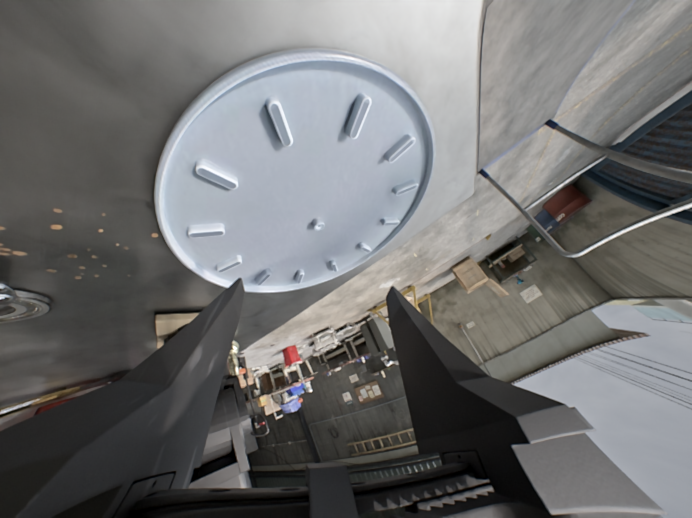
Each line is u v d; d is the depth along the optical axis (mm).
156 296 154
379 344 4263
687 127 1681
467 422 56
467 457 53
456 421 60
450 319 5235
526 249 4131
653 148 1848
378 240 220
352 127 96
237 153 90
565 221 3104
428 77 92
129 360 236
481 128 825
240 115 77
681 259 2275
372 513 4966
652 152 1858
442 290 5508
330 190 134
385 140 116
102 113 58
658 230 2245
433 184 176
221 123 77
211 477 123
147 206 93
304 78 74
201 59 58
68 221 79
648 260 2518
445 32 76
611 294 3374
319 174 120
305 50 63
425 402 77
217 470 127
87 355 183
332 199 142
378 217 183
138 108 61
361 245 207
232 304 85
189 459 57
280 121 81
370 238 210
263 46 62
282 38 62
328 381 6900
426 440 75
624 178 2123
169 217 101
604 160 2167
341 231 179
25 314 107
